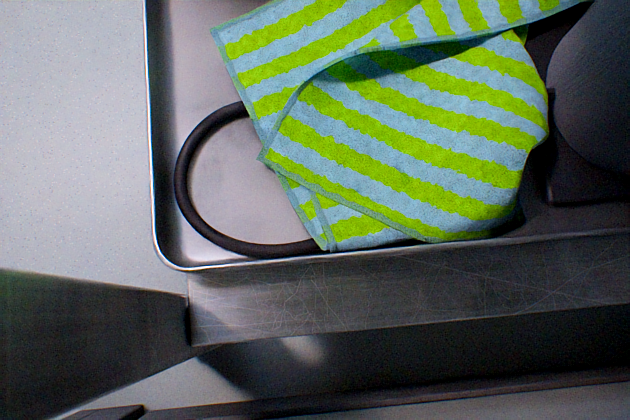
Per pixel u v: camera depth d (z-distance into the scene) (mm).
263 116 414
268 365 592
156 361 309
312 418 491
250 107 415
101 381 224
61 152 628
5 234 610
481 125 387
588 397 466
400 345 599
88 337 215
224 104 427
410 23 410
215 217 411
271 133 410
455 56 419
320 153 410
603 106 357
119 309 254
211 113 418
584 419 392
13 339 159
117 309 252
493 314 406
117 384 243
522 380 540
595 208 419
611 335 605
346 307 405
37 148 628
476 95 403
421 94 417
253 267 391
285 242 409
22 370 163
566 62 389
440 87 415
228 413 516
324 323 402
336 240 387
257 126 414
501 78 402
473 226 392
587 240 417
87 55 649
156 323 316
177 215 411
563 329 605
